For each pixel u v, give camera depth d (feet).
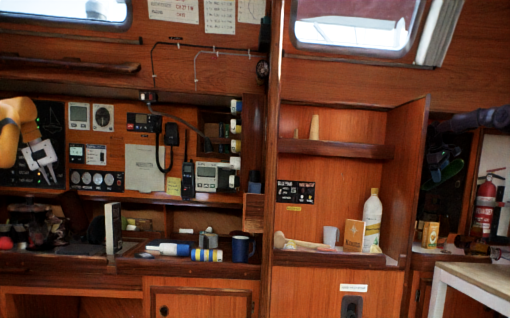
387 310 4.472
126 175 5.398
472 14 4.166
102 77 4.505
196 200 5.592
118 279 4.265
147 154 5.392
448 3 3.869
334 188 5.222
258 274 4.287
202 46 4.292
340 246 5.399
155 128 5.415
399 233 4.591
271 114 3.815
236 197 5.628
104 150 5.419
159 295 4.288
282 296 4.355
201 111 5.446
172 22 4.147
